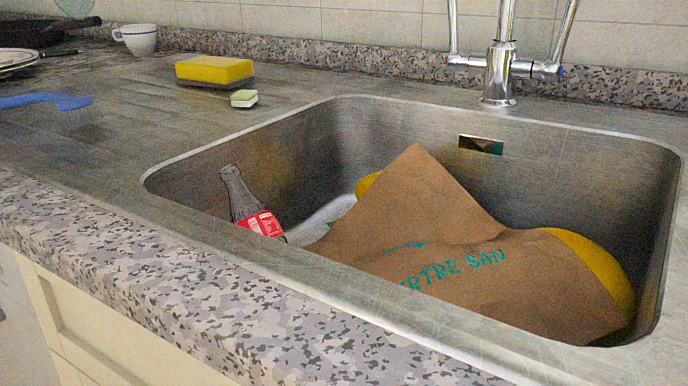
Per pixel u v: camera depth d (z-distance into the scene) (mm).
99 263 342
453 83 777
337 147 746
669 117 591
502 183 647
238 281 320
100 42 1221
